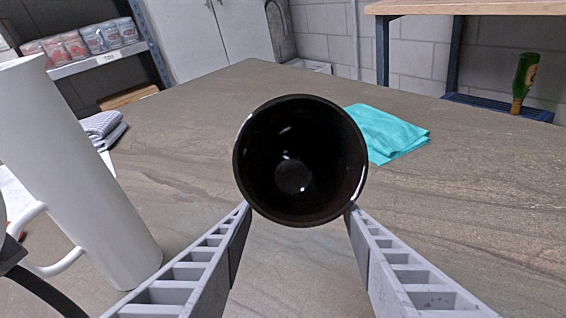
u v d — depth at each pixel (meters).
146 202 0.576
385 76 1.111
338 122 0.174
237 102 0.927
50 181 0.302
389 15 1.013
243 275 0.393
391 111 0.683
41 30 1.499
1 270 0.131
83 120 0.884
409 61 1.628
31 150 0.283
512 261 0.335
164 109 1.010
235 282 0.386
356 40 1.792
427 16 1.433
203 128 0.814
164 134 0.833
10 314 0.414
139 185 0.633
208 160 0.663
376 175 0.507
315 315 0.330
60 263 0.338
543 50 1.127
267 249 0.421
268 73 1.114
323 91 0.862
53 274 0.328
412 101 0.703
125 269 0.386
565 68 1.098
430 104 0.674
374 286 0.113
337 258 0.386
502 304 0.300
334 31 1.987
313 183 0.252
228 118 0.837
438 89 1.563
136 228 0.390
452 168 0.484
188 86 1.183
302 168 0.257
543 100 1.202
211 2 1.458
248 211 0.171
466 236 0.374
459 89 1.470
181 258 0.111
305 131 0.217
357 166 0.167
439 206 0.423
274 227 0.454
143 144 0.805
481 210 0.403
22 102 0.268
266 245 0.427
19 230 0.297
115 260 0.374
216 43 1.541
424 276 0.101
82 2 1.552
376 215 0.433
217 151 0.689
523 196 0.408
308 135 0.223
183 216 0.519
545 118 1.045
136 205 0.574
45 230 0.565
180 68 1.482
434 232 0.389
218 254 0.114
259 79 1.075
